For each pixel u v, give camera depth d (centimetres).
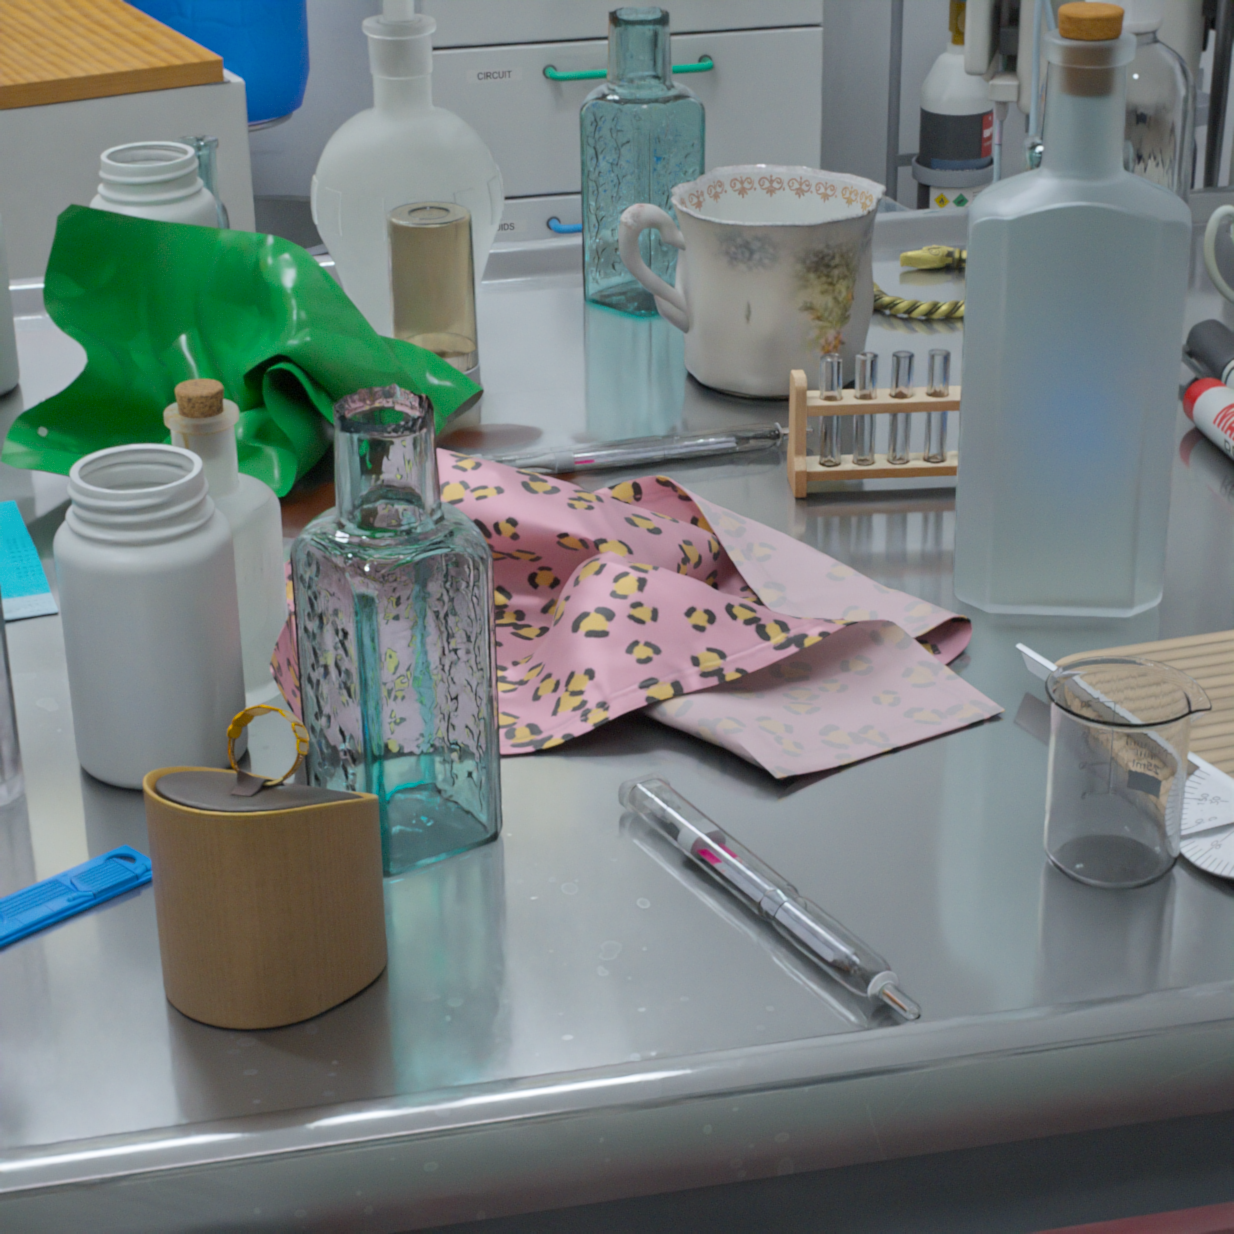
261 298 91.9
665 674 73.9
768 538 82.6
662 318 106.5
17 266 228.9
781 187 101.2
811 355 96.9
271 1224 55.3
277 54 327.0
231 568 70.2
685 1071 56.9
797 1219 58.8
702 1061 57.2
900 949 63.1
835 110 383.2
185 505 68.5
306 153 368.9
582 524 78.2
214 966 59.6
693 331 98.3
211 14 321.1
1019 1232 60.4
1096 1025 58.3
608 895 65.5
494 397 98.4
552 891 65.8
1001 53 139.6
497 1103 55.9
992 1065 57.6
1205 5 137.5
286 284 90.8
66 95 225.3
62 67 228.2
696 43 327.0
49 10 249.6
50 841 68.4
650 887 65.9
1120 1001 59.2
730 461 92.3
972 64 138.5
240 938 59.2
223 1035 60.2
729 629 75.2
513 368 101.3
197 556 68.6
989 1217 60.0
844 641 76.9
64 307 92.6
